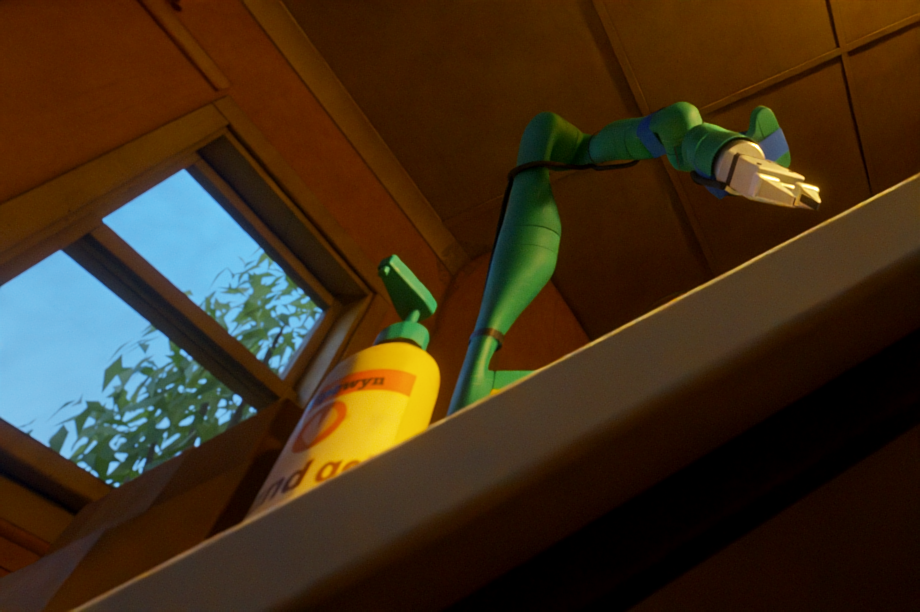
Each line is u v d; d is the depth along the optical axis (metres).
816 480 0.172
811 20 2.479
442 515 0.155
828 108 2.693
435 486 0.163
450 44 1.962
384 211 1.925
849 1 2.518
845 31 2.568
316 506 0.170
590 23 2.119
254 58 1.597
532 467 0.160
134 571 0.210
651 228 2.560
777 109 2.583
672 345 0.185
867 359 0.195
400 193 2.044
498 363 1.654
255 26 1.661
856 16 2.561
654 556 0.158
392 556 0.150
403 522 0.156
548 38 2.080
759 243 2.840
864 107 2.775
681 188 2.533
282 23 1.740
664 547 0.159
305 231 1.522
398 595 0.154
